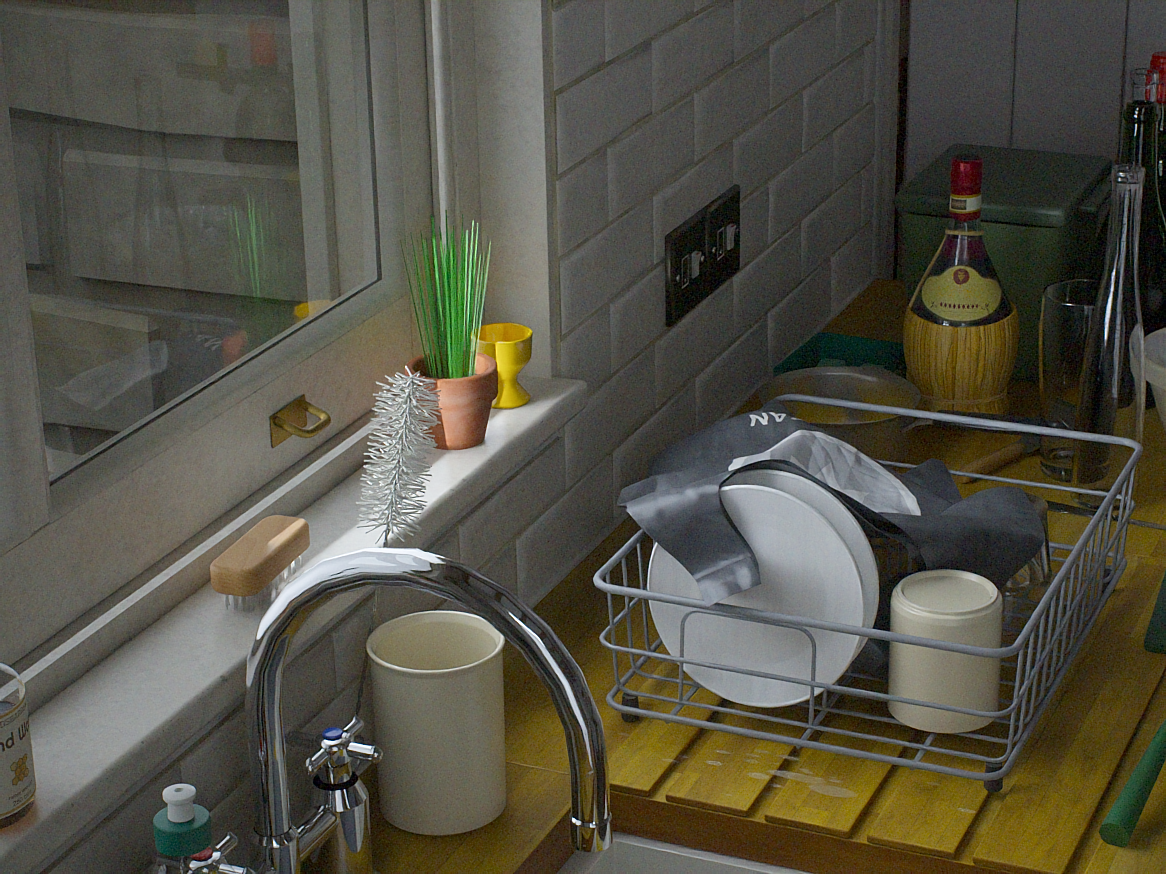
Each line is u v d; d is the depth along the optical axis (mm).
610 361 2180
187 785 1396
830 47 2618
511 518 2031
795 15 2506
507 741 1878
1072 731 1875
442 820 1743
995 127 2863
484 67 2012
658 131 2212
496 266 2072
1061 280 2516
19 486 1561
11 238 1518
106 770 1493
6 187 1507
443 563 1465
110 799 1495
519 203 2042
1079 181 2543
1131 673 1959
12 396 1541
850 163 2735
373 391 1973
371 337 1958
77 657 1607
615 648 1852
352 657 1808
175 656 1628
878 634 1755
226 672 1608
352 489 1879
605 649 2016
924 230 2526
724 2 2328
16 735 1419
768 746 1863
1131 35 2764
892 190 2918
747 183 2442
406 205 1982
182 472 1730
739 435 2072
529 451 1991
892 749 1855
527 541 2068
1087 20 2778
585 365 2131
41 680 1573
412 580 1468
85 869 1523
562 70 2008
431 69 1974
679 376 2342
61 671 1592
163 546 1720
